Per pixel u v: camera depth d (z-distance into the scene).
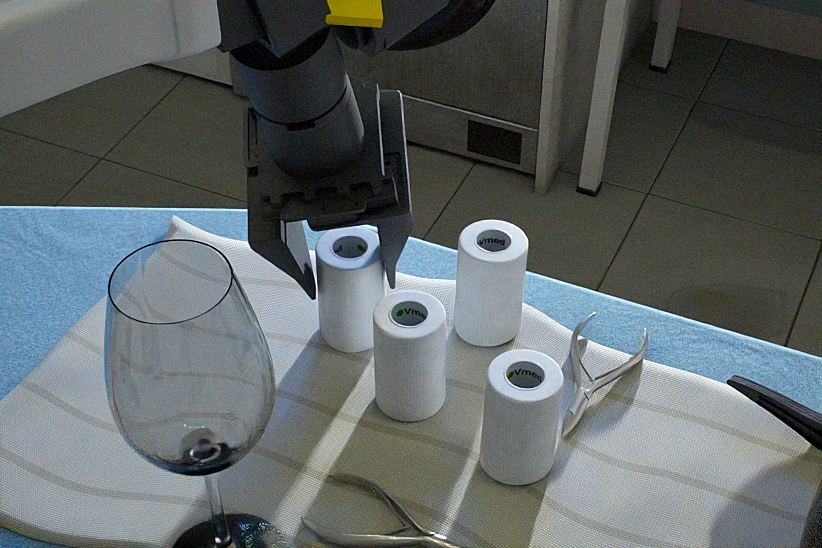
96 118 2.592
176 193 2.432
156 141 2.541
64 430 0.878
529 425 0.808
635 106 2.625
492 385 0.805
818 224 2.378
